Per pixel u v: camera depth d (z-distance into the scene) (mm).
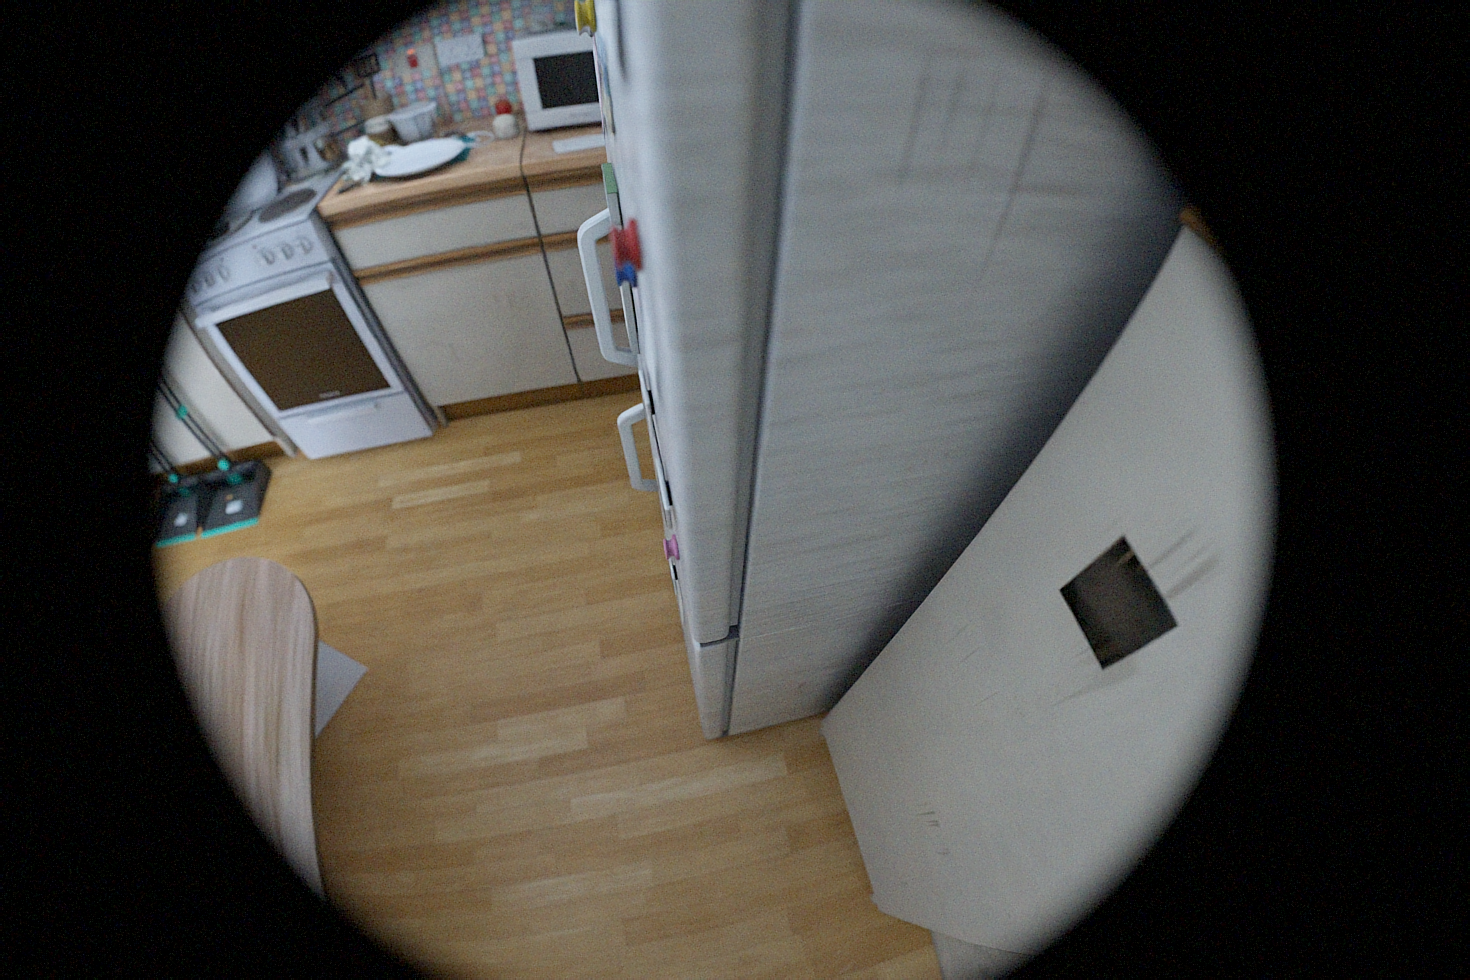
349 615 1399
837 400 310
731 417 303
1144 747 281
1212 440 219
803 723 1230
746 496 391
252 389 1428
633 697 1271
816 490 388
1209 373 214
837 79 167
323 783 1112
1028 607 389
